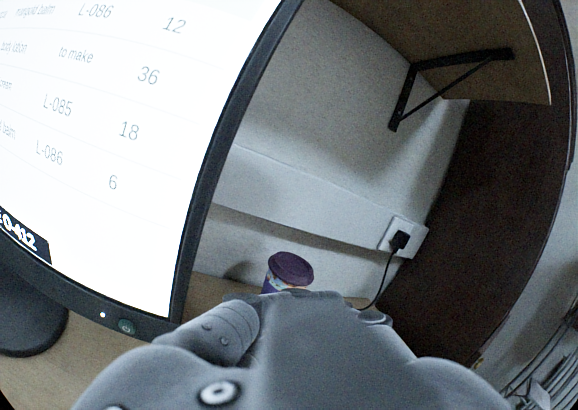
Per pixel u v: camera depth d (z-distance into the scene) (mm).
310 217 365
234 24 80
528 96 184
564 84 134
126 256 99
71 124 68
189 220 105
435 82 373
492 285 274
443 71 318
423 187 483
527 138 259
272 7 82
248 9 79
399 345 64
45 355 58
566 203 564
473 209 381
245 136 331
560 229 584
